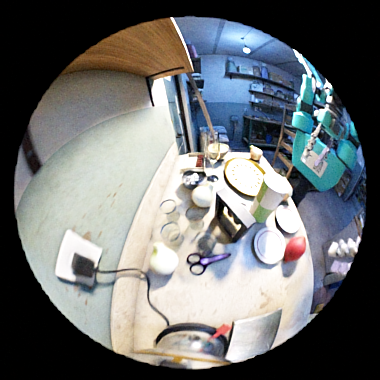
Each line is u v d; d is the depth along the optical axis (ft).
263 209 0.817
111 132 0.570
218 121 8.230
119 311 0.319
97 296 0.263
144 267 0.828
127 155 0.795
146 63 0.399
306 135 0.933
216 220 1.106
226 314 0.436
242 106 6.681
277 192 0.622
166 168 1.610
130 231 0.782
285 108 2.399
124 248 0.674
